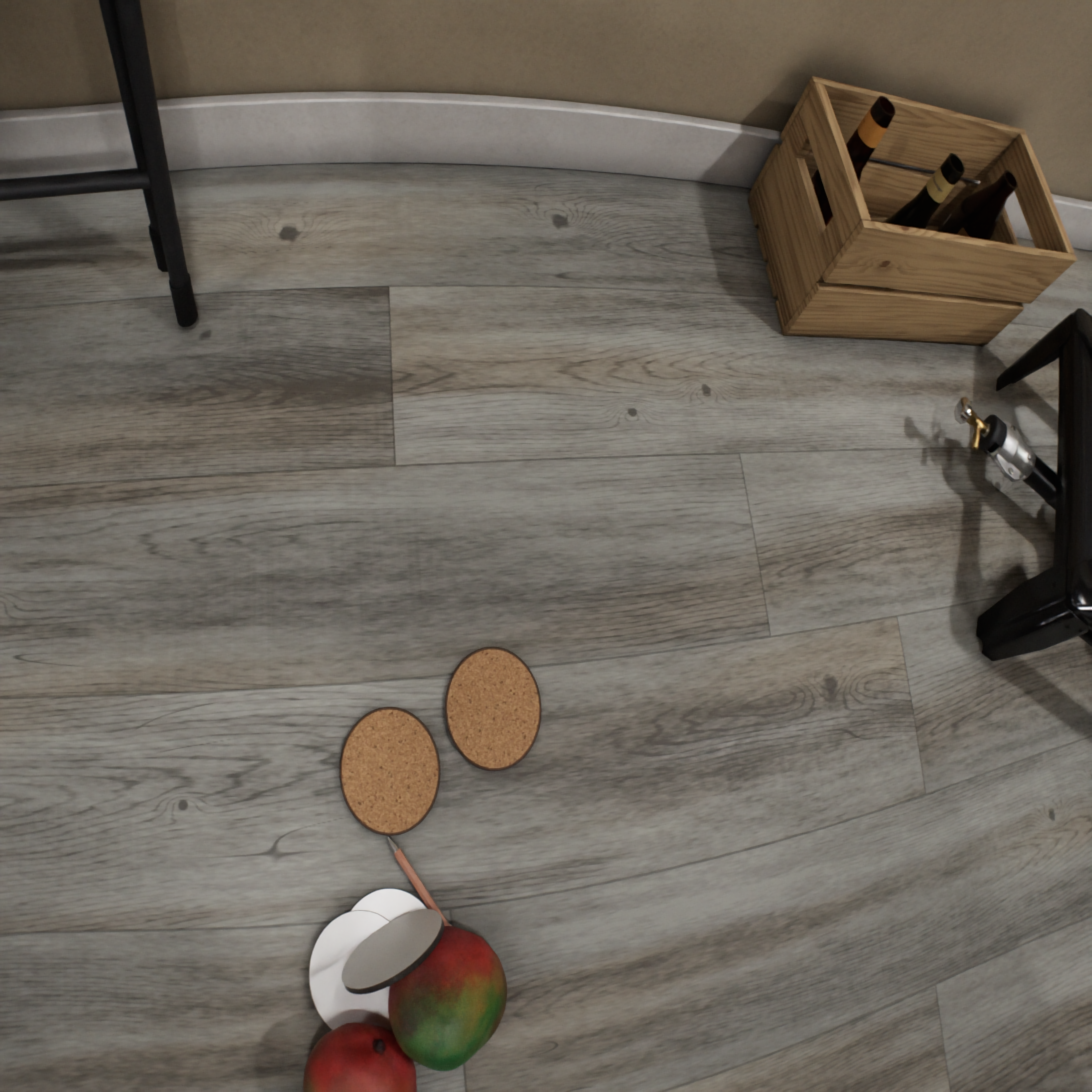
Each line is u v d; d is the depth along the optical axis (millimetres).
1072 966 754
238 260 804
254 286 799
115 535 689
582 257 897
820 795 757
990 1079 695
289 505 736
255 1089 571
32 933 566
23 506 675
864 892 734
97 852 601
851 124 867
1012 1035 714
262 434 751
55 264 757
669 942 683
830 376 927
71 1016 554
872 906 731
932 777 790
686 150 923
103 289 761
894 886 742
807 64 826
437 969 552
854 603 835
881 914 730
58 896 581
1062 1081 709
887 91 864
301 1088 580
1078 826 812
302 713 680
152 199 675
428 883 658
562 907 675
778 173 904
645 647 768
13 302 734
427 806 671
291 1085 579
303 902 630
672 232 940
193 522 710
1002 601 827
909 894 742
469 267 860
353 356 798
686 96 863
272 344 783
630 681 754
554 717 728
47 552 668
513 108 836
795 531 846
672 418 855
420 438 785
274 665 688
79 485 694
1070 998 741
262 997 597
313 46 735
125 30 515
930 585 867
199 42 698
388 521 752
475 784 694
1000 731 828
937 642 845
